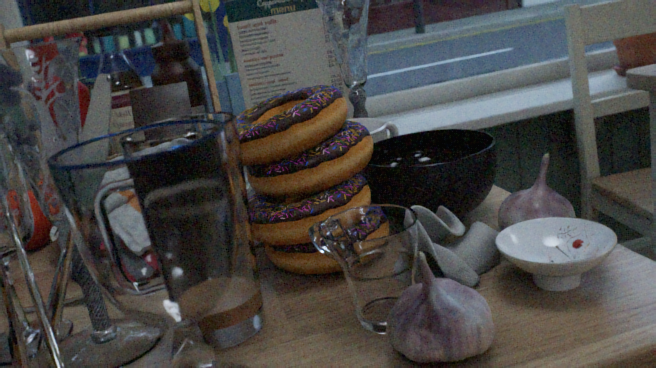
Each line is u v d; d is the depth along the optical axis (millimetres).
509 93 1672
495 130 1672
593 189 1460
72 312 499
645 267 420
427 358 340
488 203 581
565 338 357
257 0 820
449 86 1688
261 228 468
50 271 596
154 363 404
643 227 1290
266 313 445
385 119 1609
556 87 1647
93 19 768
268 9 825
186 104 772
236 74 1141
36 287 382
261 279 501
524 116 1480
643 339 345
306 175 457
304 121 449
